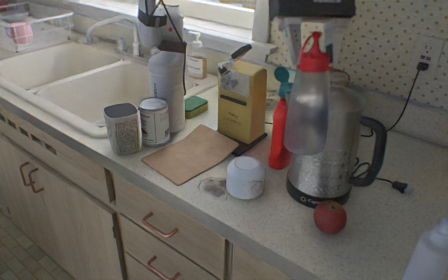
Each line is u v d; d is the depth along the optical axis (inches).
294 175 31.18
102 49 64.39
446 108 39.14
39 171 51.78
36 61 63.16
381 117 43.17
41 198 55.81
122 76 59.03
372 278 24.94
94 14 69.42
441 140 39.99
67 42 67.39
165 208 35.68
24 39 65.04
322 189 29.87
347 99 27.15
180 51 37.03
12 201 66.80
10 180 62.37
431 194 32.90
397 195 32.69
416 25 37.82
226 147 37.35
